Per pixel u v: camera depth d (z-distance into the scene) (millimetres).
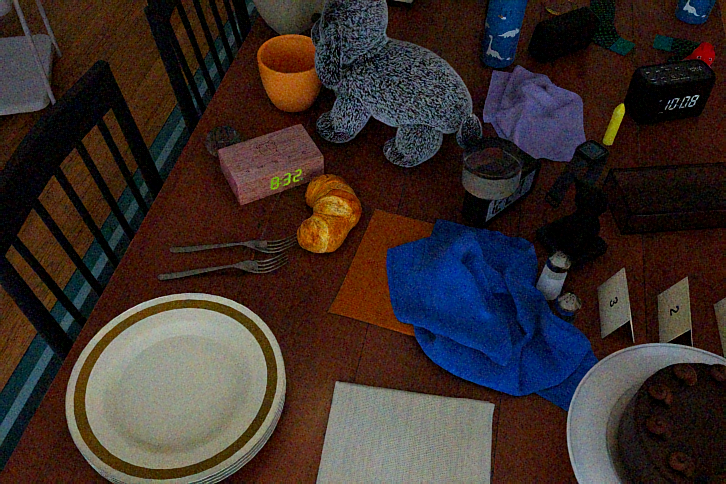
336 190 1080
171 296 960
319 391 929
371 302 1017
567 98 1310
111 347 911
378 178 1183
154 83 2502
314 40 1130
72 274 1952
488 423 902
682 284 1001
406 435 889
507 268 1039
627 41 1453
